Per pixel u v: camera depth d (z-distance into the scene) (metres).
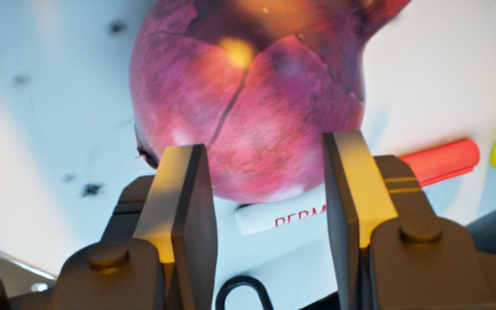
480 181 0.377
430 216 0.077
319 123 0.167
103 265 0.073
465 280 0.064
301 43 0.161
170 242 0.083
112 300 0.068
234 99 0.160
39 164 0.243
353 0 0.172
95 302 0.068
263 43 0.158
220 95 0.160
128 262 0.075
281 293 0.414
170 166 0.104
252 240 0.345
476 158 0.323
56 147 0.239
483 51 0.272
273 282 0.396
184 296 0.087
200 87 0.161
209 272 0.106
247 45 0.158
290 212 0.310
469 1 0.241
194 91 0.162
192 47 0.160
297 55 0.160
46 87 0.213
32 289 0.312
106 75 0.218
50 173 0.250
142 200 0.103
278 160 0.169
